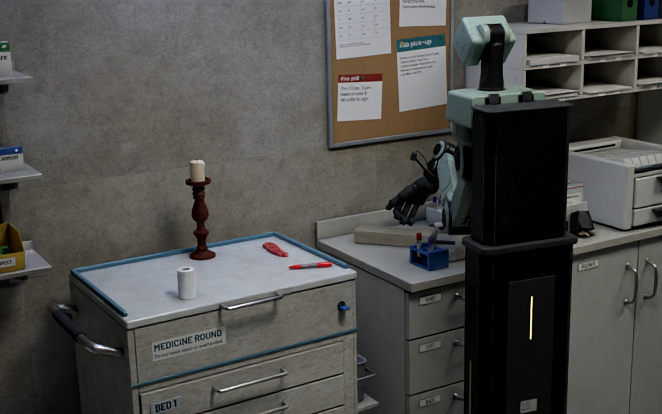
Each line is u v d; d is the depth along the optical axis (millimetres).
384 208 3364
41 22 2658
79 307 2690
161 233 2963
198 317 2458
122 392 2470
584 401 3285
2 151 2548
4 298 2761
